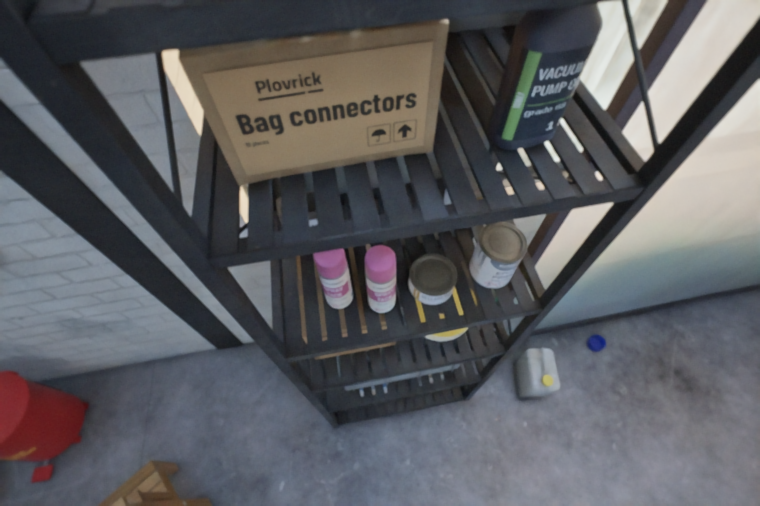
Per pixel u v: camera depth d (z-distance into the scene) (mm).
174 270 1369
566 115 632
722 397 1877
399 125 526
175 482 1710
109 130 315
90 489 1698
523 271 1002
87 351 1778
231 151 499
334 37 407
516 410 1859
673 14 608
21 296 1323
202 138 614
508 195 539
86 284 1337
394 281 820
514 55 483
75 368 1912
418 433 1810
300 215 524
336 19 276
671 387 1906
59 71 267
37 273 1235
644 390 1900
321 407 1370
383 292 826
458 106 646
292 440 1799
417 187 549
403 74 461
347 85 457
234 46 397
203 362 2005
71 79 278
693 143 480
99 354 1830
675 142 489
